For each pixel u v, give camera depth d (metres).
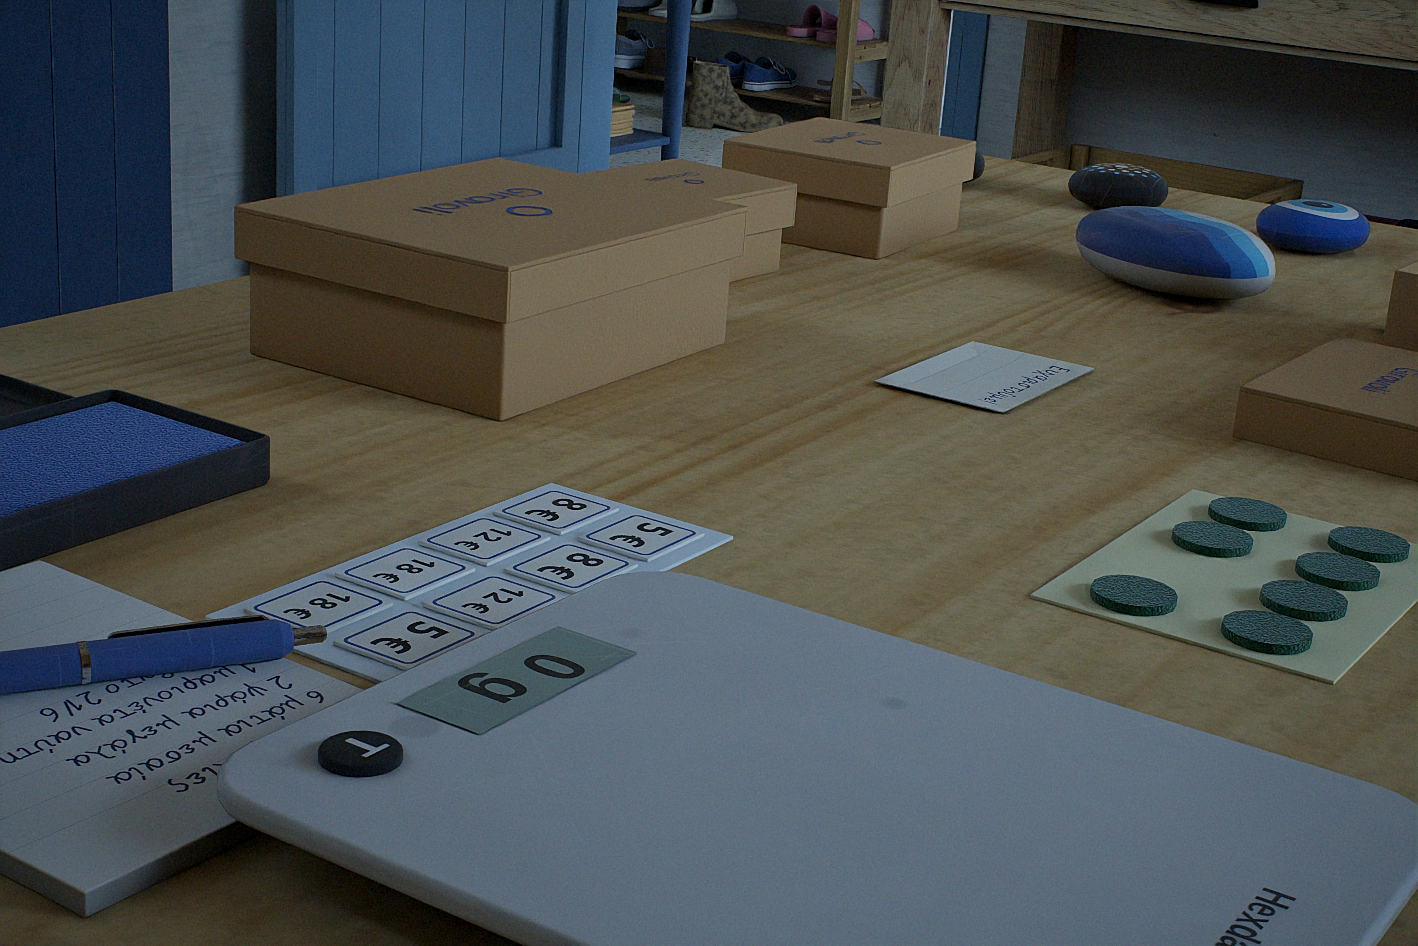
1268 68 3.552
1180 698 0.553
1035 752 0.474
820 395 0.798
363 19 3.723
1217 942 0.401
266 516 0.633
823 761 0.462
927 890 0.412
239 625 0.516
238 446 0.644
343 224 0.759
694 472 0.701
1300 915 0.413
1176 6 3.004
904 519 0.671
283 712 0.494
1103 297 0.985
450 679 0.488
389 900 0.429
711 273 0.836
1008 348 0.884
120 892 0.421
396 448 0.703
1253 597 0.624
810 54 6.709
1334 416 0.759
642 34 6.823
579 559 0.610
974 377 0.835
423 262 0.734
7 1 2.615
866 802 0.445
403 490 0.664
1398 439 0.747
